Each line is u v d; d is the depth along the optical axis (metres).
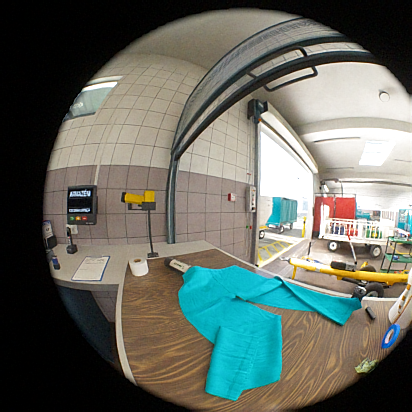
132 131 0.554
